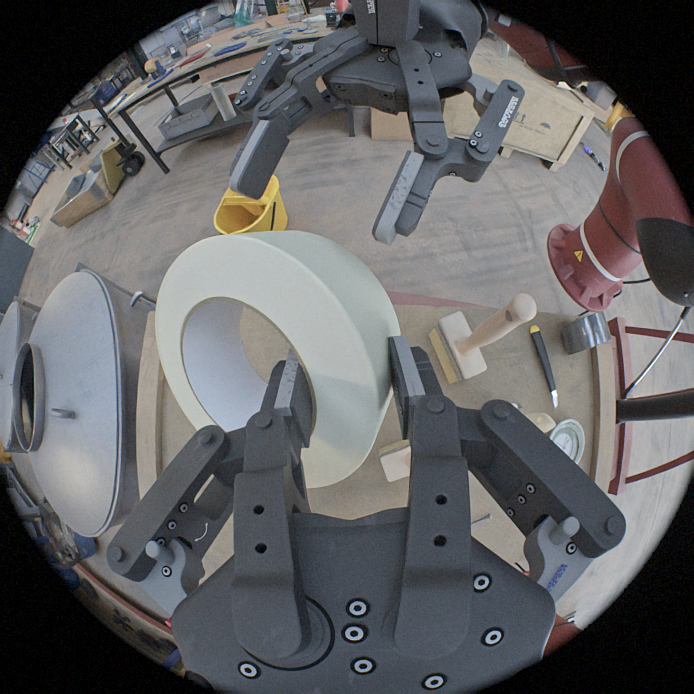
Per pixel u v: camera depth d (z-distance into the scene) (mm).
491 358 396
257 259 89
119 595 818
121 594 823
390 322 119
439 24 51
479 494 352
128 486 493
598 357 357
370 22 53
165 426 412
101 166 1366
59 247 1559
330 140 1381
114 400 479
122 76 3481
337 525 51
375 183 1268
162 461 398
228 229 1112
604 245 290
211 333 142
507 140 1154
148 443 387
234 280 95
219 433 74
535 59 92
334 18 563
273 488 53
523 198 1203
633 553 615
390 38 61
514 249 1136
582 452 323
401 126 1230
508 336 401
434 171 87
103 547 922
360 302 98
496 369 392
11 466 1017
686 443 708
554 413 366
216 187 1368
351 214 1231
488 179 1242
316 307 88
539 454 54
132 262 1314
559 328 396
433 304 919
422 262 1150
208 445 70
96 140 2136
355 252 1182
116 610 648
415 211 92
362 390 93
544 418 215
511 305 187
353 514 363
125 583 856
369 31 60
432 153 81
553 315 401
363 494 369
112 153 1293
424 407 74
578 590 663
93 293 546
